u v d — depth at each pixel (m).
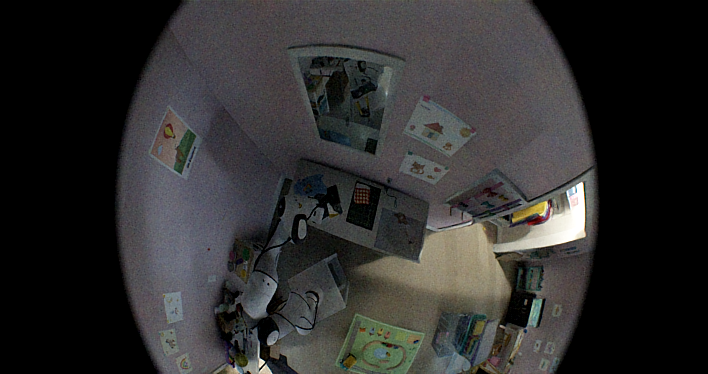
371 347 1.569
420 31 0.223
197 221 0.667
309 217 0.611
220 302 0.925
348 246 1.871
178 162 0.402
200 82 0.376
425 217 1.127
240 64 0.383
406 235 1.095
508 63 0.130
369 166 1.020
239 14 0.155
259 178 1.474
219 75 0.409
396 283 1.775
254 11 0.173
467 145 0.492
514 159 0.364
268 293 0.406
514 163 0.378
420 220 1.122
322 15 0.239
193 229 0.623
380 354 1.541
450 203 0.988
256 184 1.442
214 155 0.758
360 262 1.831
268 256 0.505
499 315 1.530
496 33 0.095
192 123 0.446
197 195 0.645
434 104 0.415
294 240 0.537
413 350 1.538
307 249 1.852
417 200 1.155
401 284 1.771
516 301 1.349
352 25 0.264
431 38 0.227
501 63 0.149
